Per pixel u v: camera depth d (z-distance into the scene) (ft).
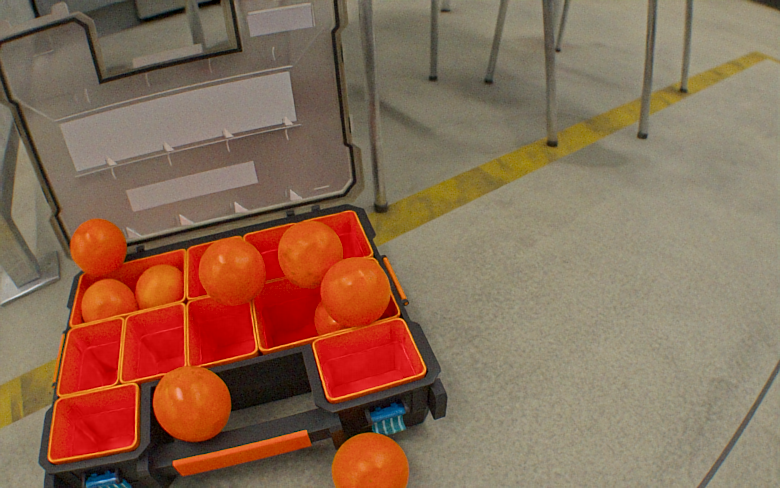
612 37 5.463
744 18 7.433
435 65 4.071
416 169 3.011
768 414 1.558
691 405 1.644
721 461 1.444
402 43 5.095
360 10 2.122
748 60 5.173
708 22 6.717
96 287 1.744
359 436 1.424
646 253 2.345
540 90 4.006
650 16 2.850
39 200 2.935
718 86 4.302
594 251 2.371
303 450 1.601
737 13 7.750
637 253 2.348
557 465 1.519
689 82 4.331
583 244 2.416
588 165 3.024
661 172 2.959
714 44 5.618
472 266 2.316
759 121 3.674
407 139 3.322
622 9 6.858
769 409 1.575
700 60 4.962
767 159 3.130
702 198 2.723
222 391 1.399
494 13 6.216
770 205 2.659
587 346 1.913
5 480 1.403
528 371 1.836
